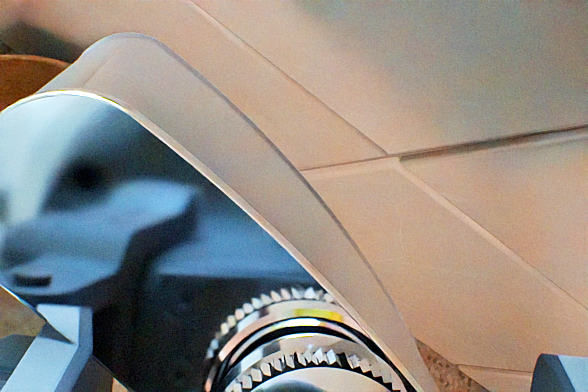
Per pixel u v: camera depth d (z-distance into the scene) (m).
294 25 0.342
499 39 0.293
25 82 0.445
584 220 0.360
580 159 0.327
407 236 0.450
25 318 0.470
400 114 0.359
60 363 0.129
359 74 0.349
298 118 0.403
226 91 0.414
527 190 0.361
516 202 0.373
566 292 0.419
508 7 0.279
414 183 0.401
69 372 0.127
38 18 0.443
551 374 0.143
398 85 0.343
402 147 0.380
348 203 0.451
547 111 0.313
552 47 0.284
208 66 0.402
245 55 0.379
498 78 0.310
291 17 0.339
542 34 0.281
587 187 0.339
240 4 0.348
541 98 0.308
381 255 0.486
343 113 0.379
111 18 0.407
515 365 0.528
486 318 0.490
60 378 0.125
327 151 0.416
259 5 0.342
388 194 0.422
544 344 0.482
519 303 0.454
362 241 0.482
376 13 0.312
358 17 0.319
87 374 0.133
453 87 0.327
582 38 0.275
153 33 0.400
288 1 0.331
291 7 0.333
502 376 0.552
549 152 0.332
